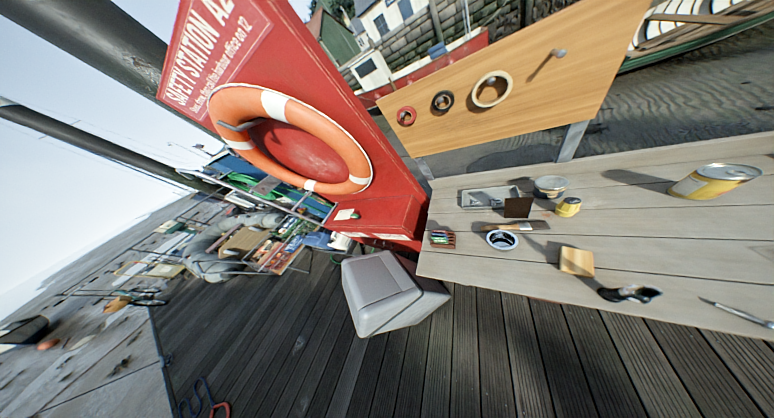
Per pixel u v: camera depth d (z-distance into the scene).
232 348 1.598
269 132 0.692
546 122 0.463
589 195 0.547
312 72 0.438
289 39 0.382
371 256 0.866
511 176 0.702
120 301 2.434
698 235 0.382
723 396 0.580
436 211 0.782
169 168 3.905
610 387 0.676
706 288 0.327
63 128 2.957
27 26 0.676
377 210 1.002
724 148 0.445
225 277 1.795
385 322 0.702
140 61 0.802
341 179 0.939
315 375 1.143
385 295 0.657
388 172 0.787
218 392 1.339
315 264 1.990
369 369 1.044
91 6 0.698
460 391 0.830
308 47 0.398
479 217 0.660
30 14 0.645
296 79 0.464
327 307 1.493
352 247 1.573
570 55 0.335
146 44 0.805
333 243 1.488
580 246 0.458
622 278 0.382
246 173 1.103
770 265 0.316
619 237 0.438
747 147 0.432
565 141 0.516
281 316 1.634
